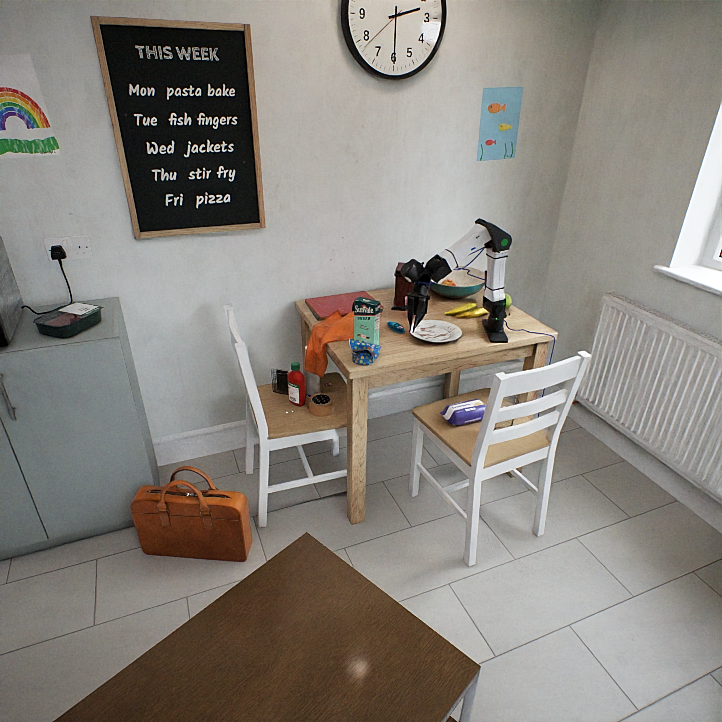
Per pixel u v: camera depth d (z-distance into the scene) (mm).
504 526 2181
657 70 2090
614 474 2482
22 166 1752
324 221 2246
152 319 2156
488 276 1950
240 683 1166
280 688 1159
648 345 2267
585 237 2585
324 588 1386
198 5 1734
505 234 1831
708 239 2199
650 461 2438
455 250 1819
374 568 1983
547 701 1571
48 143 1750
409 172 2292
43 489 1867
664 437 2266
